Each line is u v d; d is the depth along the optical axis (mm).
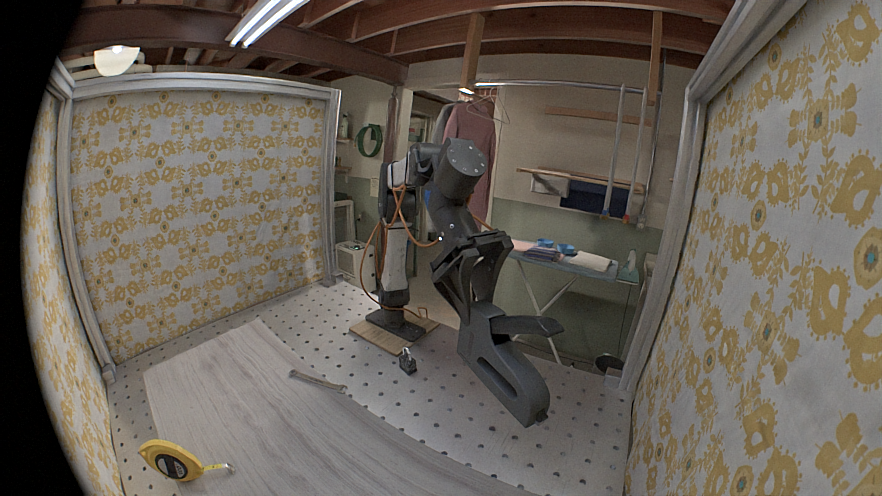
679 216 548
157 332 362
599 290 2031
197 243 500
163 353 352
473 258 348
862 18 55
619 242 1909
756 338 198
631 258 1503
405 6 1338
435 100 4036
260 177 675
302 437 378
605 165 1831
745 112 281
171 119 338
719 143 393
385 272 704
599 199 1758
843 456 58
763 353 177
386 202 596
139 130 249
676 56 1520
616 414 586
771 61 198
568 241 2036
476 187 1600
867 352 69
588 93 1757
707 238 408
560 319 2190
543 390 322
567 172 1913
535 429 532
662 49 1541
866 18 52
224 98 479
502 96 1955
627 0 964
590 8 1359
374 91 2376
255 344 558
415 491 354
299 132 770
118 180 218
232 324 590
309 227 908
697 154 500
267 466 288
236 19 782
